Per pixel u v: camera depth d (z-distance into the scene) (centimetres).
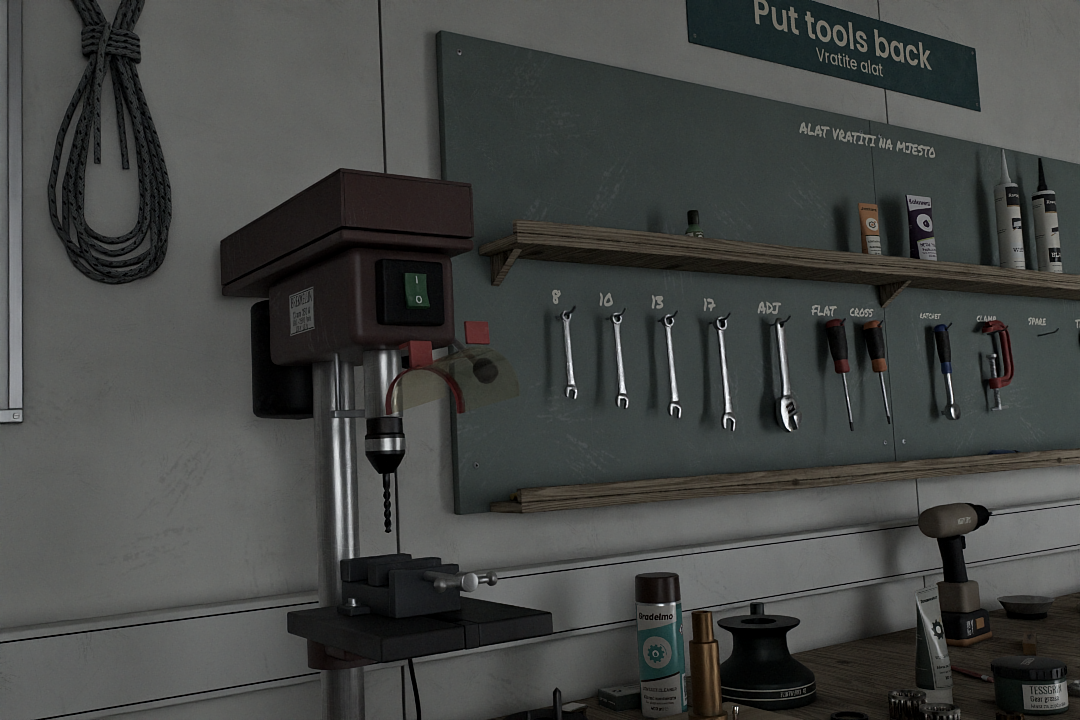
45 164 128.1
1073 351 250.4
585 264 170.5
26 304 125.3
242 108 142.9
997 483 231.5
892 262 197.9
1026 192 245.9
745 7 200.9
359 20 154.3
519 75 166.9
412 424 152.4
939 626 150.3
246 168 142.3
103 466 128.3
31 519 123.3
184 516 133.1
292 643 134.6
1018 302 239.4
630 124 179.0
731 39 197.9
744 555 180.5
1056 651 181.3
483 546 157.0
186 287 136.2
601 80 176.3
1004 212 229.5
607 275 172.8
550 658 161.6
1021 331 238.9
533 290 164.2
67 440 126.3
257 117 143.9
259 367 126.9
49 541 124.1
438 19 162.0
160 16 137.8
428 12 161.1
